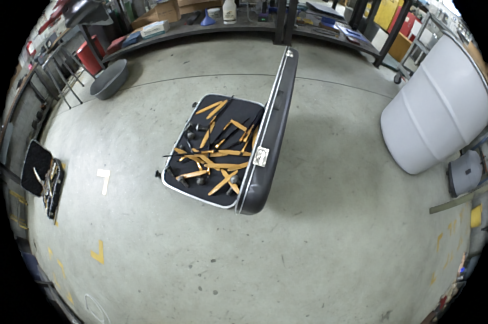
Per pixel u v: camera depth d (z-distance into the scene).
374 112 0.758
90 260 0.366
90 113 0.746
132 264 0.417
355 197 0.558
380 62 0.944
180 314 0.346
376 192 0.562
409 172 0.554
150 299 0.357
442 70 0.189
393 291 0.328
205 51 0.947
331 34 0.913
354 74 0.903
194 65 0.874
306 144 0.653
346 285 0.402
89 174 0.562
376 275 0.398
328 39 0.895
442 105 0.246
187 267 0.445
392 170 0.606
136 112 0.723
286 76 0.299
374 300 0.335
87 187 0.531
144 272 0.411
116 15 0.846
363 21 1.053
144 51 1.034
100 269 0.362
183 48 0.986
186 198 0.553
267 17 0.875
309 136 0.670
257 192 0.210
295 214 0.537
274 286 0.425
